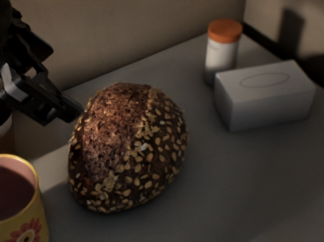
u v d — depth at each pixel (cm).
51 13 65.7
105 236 54.2
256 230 52.0
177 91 70.3
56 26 67.3
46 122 41.6
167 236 53.1
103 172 52.4
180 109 61.3
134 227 54.5
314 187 54.9
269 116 61.6
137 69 75.3
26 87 38.5
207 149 61.4
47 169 62.8
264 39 79.5
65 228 55.7
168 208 55.8
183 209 55.4
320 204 53.2
